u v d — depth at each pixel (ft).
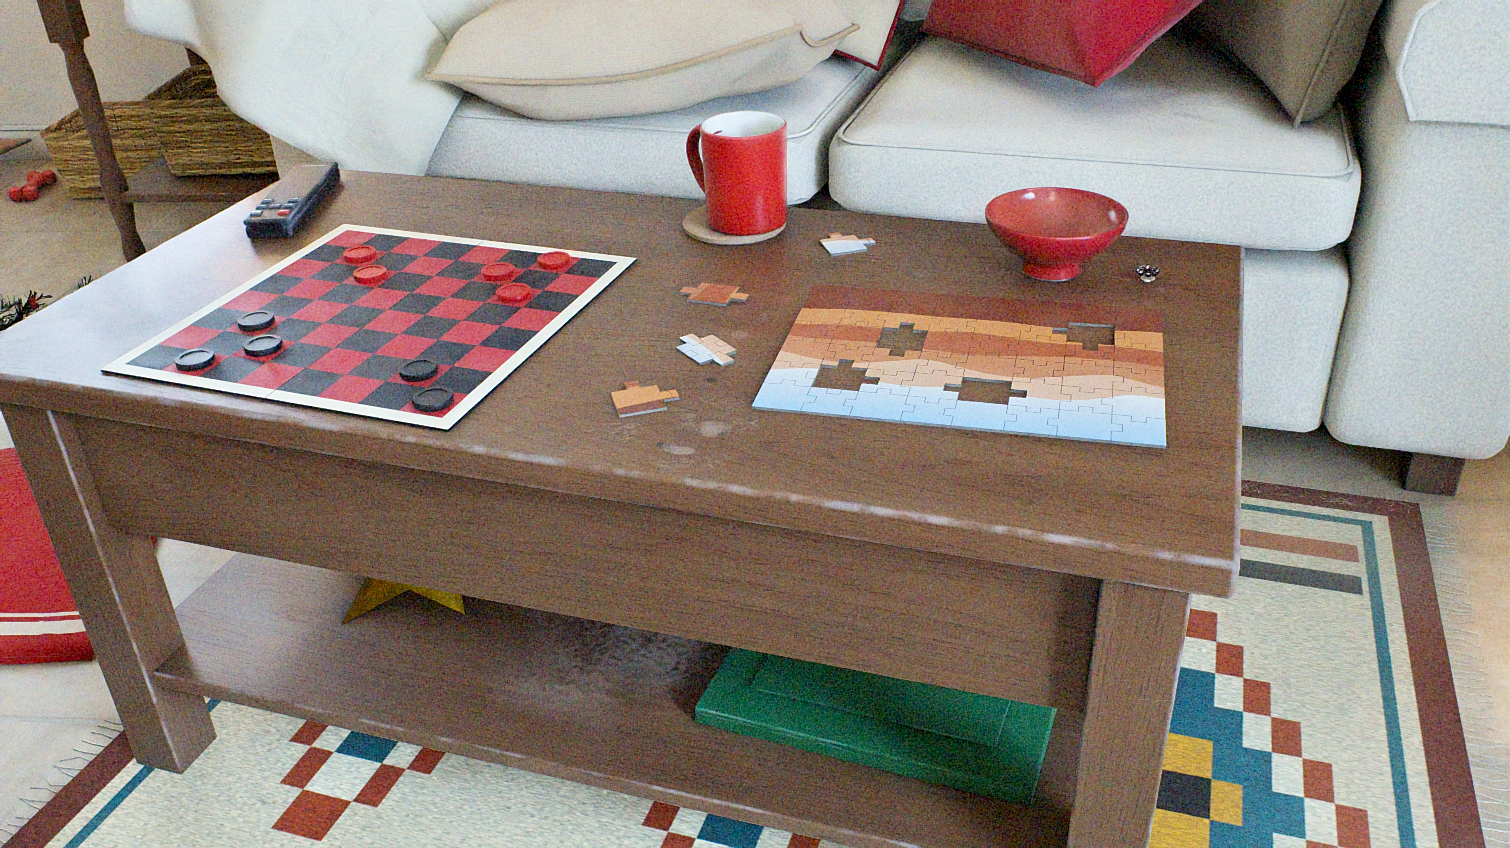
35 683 4.605
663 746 3.616
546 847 3.854
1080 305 3.453
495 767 4.145
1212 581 2.498
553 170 5.580
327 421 3.071
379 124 5.592
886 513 2.667
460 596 4.179
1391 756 4.048
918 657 3.002
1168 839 3.796
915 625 2.957
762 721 3.604
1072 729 3.616
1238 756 4.071
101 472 3.615
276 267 3.878
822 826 3.351
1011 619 2.862
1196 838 3.796
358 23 5.483
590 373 3.234
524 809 3.987
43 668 4.674
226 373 3.288
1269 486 5.376
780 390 3.107
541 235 4.047
